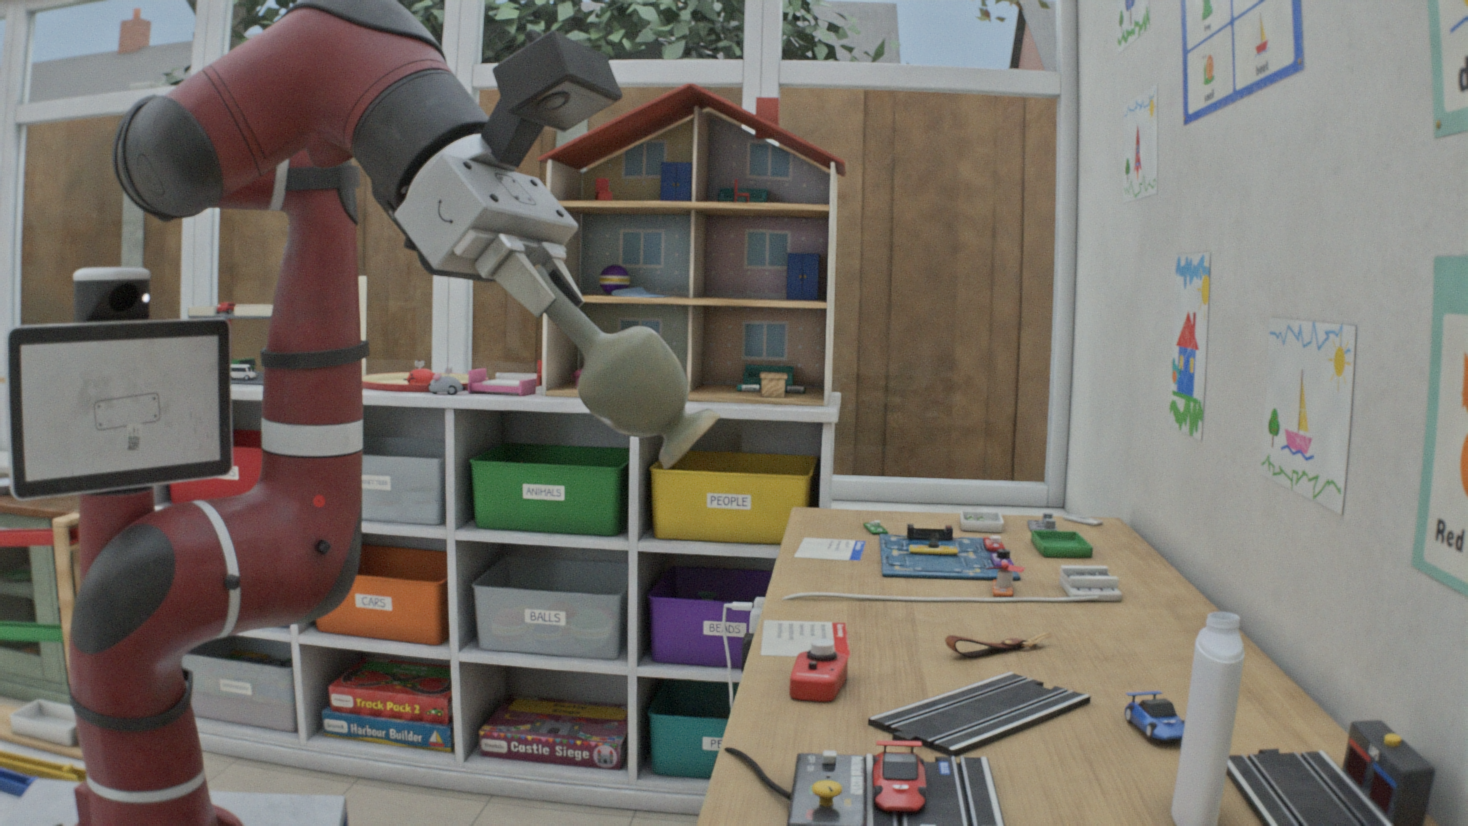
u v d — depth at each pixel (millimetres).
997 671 1327
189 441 1101
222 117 674
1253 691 1227
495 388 2504
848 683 1285
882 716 1160
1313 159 1300
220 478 2586
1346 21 1165
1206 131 1764
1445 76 930
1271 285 1467
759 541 2479
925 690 1263
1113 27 2442
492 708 2795
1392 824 844
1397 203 1062
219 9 3085
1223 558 1638
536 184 731
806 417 2395
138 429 1052
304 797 1271
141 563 971
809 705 1213
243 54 688
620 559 2861
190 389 1098
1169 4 1956
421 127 678
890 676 1310
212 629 1027
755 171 2710
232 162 690
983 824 907
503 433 2857
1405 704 990
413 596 2561
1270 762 1002
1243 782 961
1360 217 1161
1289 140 1383
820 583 1727
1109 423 2495
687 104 2578
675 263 2749
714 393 2547
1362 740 931
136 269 1031
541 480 2507
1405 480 1038
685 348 2767
